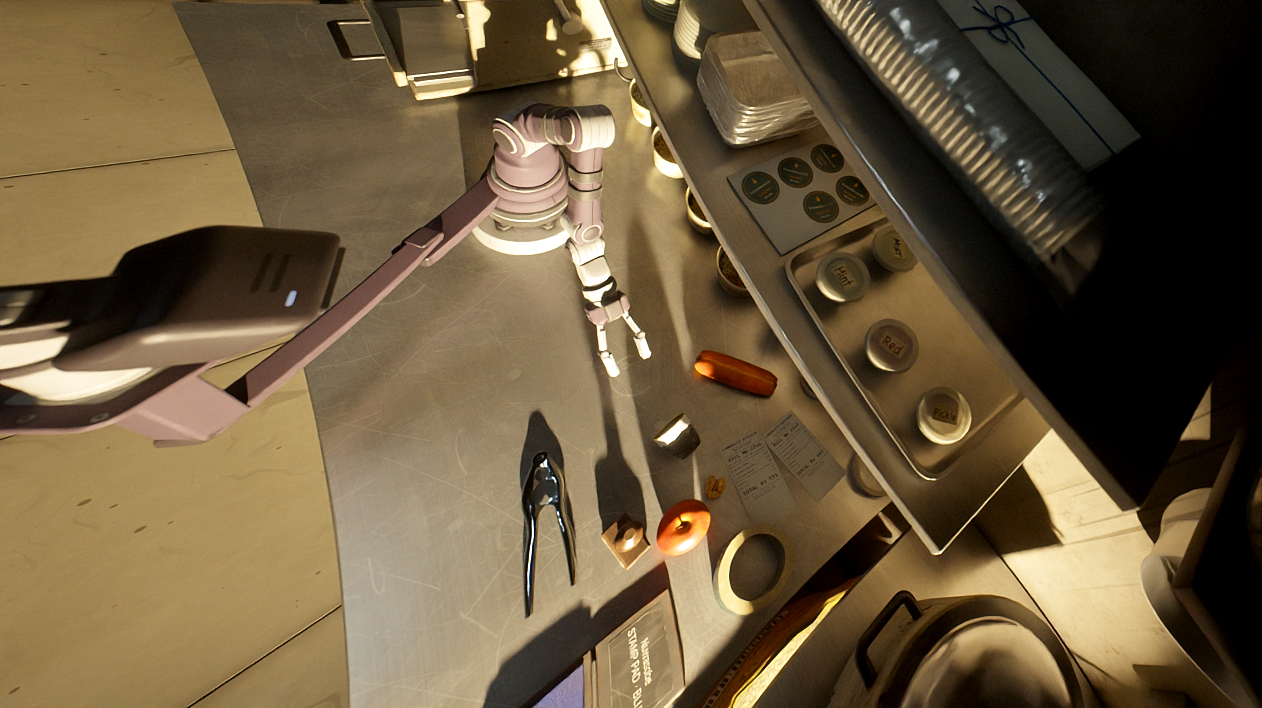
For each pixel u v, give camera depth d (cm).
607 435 73.1
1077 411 35.5
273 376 54.6
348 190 75.5
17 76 128.5
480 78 90.5
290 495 105.8
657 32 72.2
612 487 69.7
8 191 117.6
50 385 40.2
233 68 79.3
